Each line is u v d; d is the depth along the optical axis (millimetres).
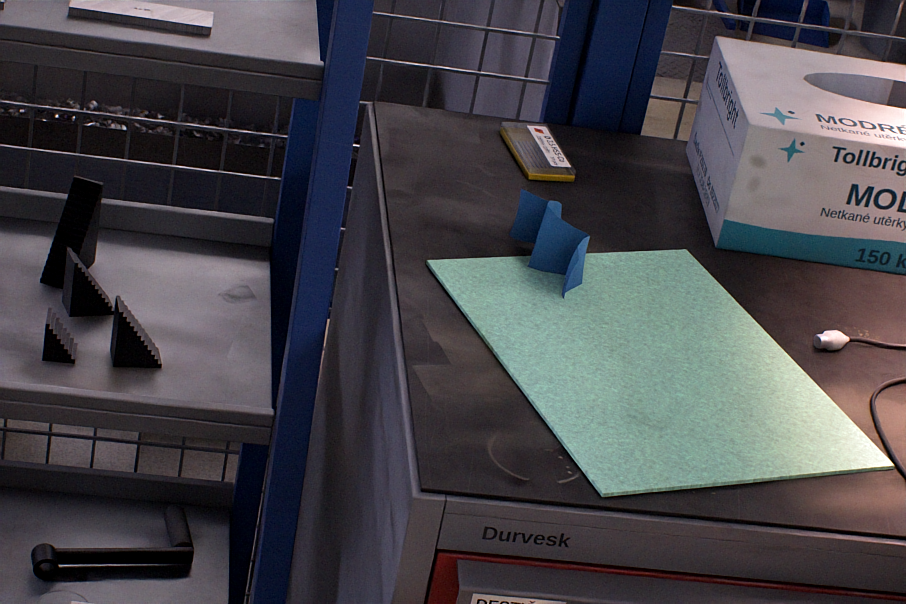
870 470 1617
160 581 2180
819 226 1913
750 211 1904
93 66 1731
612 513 1511
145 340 1901
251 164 2403
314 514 2142
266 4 1885
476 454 1542
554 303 1763
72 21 1773
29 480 2277
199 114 3471
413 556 1513
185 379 1901
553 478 1531
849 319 1842
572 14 2081
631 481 1538
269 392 1906
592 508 1511
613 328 1742
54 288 2004
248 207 2589
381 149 1986
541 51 2554
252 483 2282
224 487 2301
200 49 1732
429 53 3447
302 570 2199
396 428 1610
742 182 1889
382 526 1625
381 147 1990
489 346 1684
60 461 3204
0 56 1720
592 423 1601
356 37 1710
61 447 3238
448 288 1754
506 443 1563
